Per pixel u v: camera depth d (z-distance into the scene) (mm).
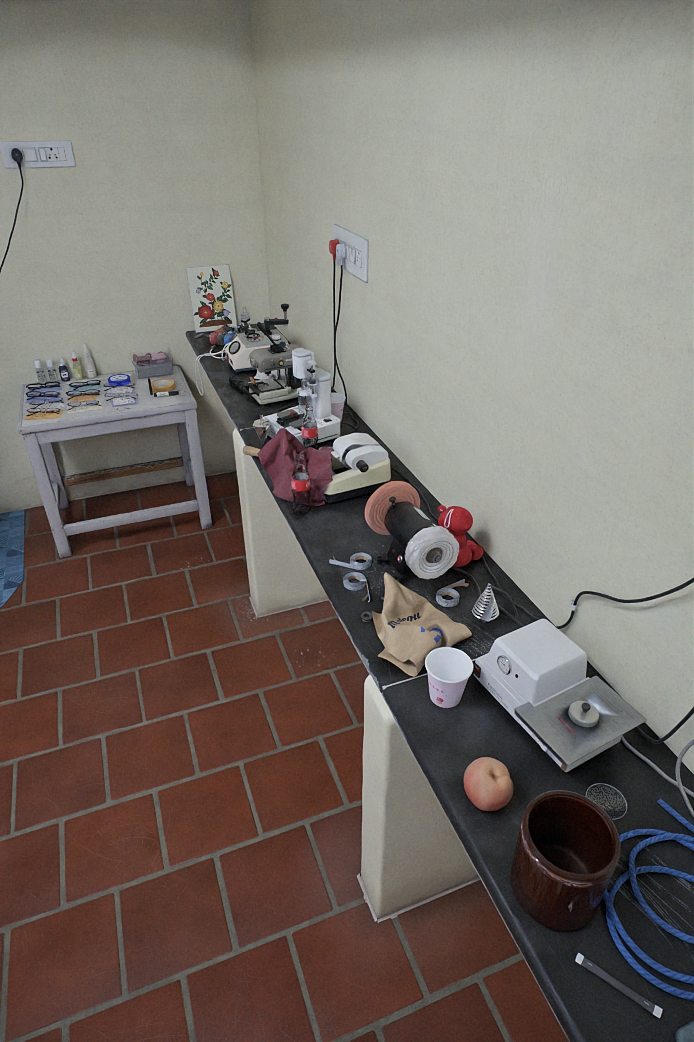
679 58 881
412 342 1817
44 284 2820
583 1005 844
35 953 1616
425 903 1718
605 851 922
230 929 1665
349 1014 1512
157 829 1887
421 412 1853
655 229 974
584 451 1227
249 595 2751
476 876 1765
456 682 1186
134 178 2737
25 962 1599
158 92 2614
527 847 884
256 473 2288
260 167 2887
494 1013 1517
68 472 3295
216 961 1604
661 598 1116
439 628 1396
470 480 1664
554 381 1268
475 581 1554
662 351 1007
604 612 1267
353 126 1895
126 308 2991
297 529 1746
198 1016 1508
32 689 2320
